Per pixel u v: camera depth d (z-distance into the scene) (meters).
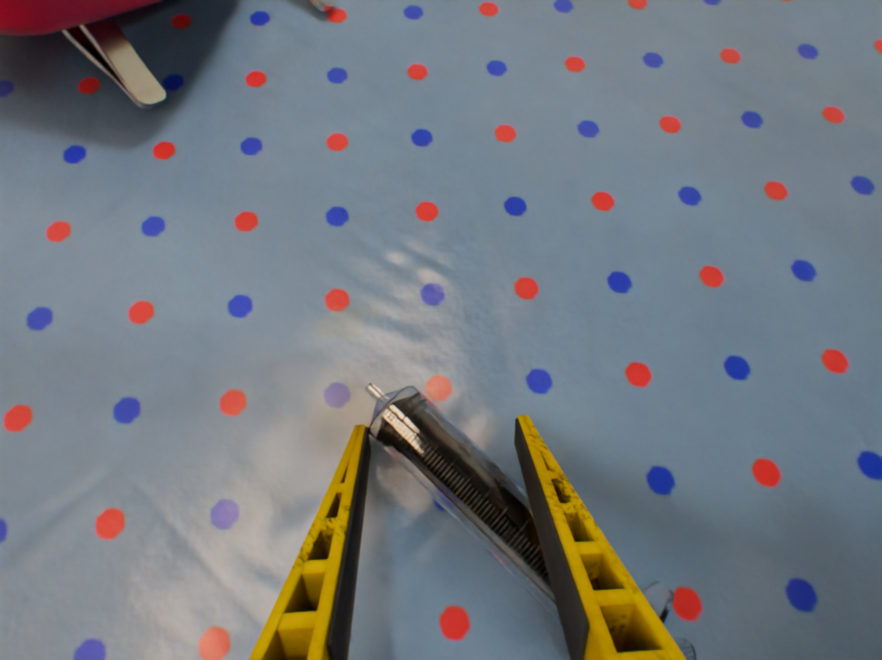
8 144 0.225
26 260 0.206
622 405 0.189
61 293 0.202
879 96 0.240
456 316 0.200
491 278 0.206
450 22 0.254
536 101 0.237
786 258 0.211
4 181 0.219
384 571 0.169
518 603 0.166
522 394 0.190
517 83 0.241
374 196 0.219
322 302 0.202
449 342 0.197
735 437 0.185
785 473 0.181
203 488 0.177
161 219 0.214
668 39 0.251
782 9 0.259
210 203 0.217
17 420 0.185
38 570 0.168
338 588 0.110
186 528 0.173
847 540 0.174
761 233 0.215
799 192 0.222
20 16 0.163
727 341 0.198
